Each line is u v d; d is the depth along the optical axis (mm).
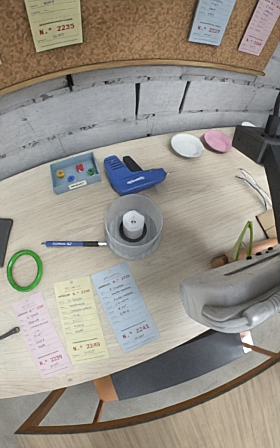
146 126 452
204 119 504
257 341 1124
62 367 245
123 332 292
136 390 709
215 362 823
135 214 314
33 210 343
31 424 217
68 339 268
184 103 421
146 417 267
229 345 869
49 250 321
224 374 1005
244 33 245
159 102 391
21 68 175
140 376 742
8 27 109
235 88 416
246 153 148
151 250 349
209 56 291
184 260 363
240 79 390
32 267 302
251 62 325
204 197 428
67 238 337
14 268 292
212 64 309
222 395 292
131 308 311
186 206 410
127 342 287
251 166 504
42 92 244
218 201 431
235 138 156
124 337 289
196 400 299
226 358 838
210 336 875
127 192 373
